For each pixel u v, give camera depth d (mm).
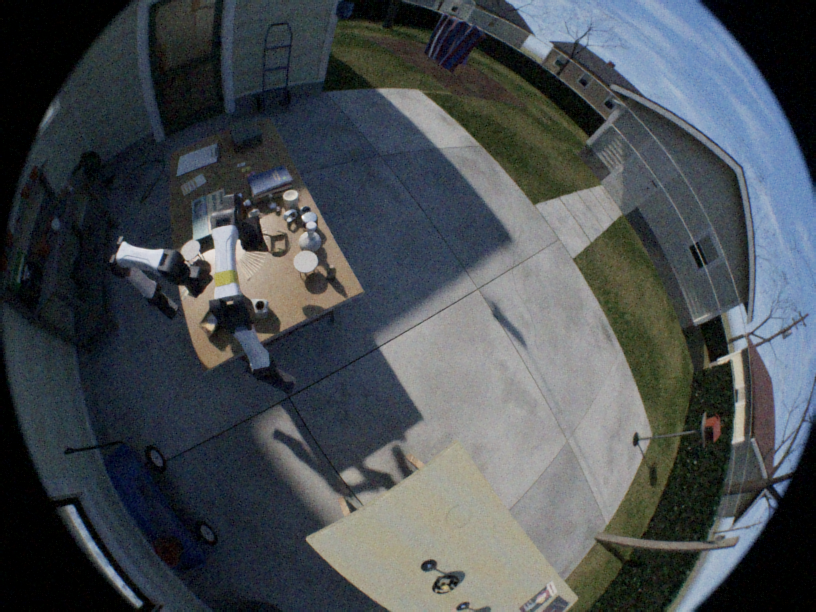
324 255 1093
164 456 945
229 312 533
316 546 627
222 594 566
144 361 1111
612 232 3997
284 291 977
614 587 1189
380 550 693
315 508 1228
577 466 1932
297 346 1595
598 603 1068
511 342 2170
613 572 1428
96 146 790
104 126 725
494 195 2880
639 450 2327
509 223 2766
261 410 1364
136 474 644
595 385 2372
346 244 1987
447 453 938
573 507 1745
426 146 2837
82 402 560
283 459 1295
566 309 2594
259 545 960
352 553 656
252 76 1869
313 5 1338
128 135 1161
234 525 962
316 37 1831
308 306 991
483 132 3526
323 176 2165
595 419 2211
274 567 910
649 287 3921
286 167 1197
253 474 1181
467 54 1009
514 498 1642
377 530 730
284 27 1462
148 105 1107
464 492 890
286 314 949
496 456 1745
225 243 501
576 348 2445
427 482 868
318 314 999
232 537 909
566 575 1374
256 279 951
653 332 3400
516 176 3265
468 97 4035
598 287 3027
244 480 1139
